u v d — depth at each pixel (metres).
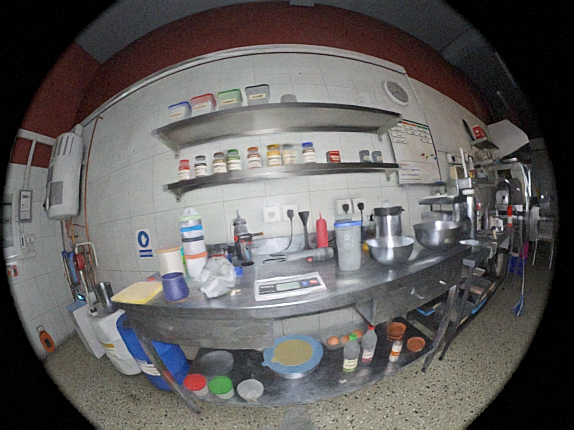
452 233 0.451
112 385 0.373
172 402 0.503
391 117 0.739
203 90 0.921
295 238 0.985
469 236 0.706
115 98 0.811
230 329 0.429
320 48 0.900
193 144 0.937
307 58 0.943
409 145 1.003
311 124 0.938
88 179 0.883
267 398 0.517
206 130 0.837
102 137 0.870
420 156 1.013
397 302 0.456
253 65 0.928
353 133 0.994
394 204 1.035
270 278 0.489
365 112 0.724
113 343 0.586
